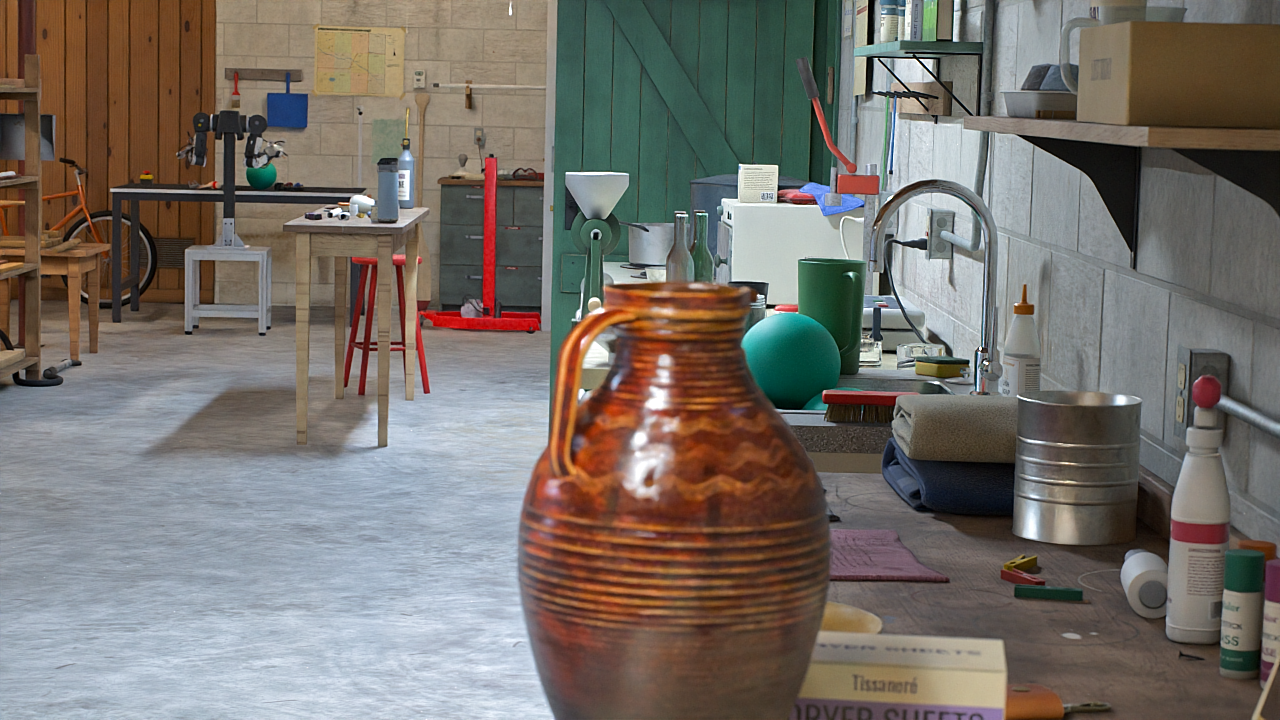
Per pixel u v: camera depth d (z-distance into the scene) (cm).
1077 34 379.9
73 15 1553.0
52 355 1259.5
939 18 457.7
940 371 438.1
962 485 319.2
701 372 153.7
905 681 171.9
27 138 1131.5
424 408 1086.0
